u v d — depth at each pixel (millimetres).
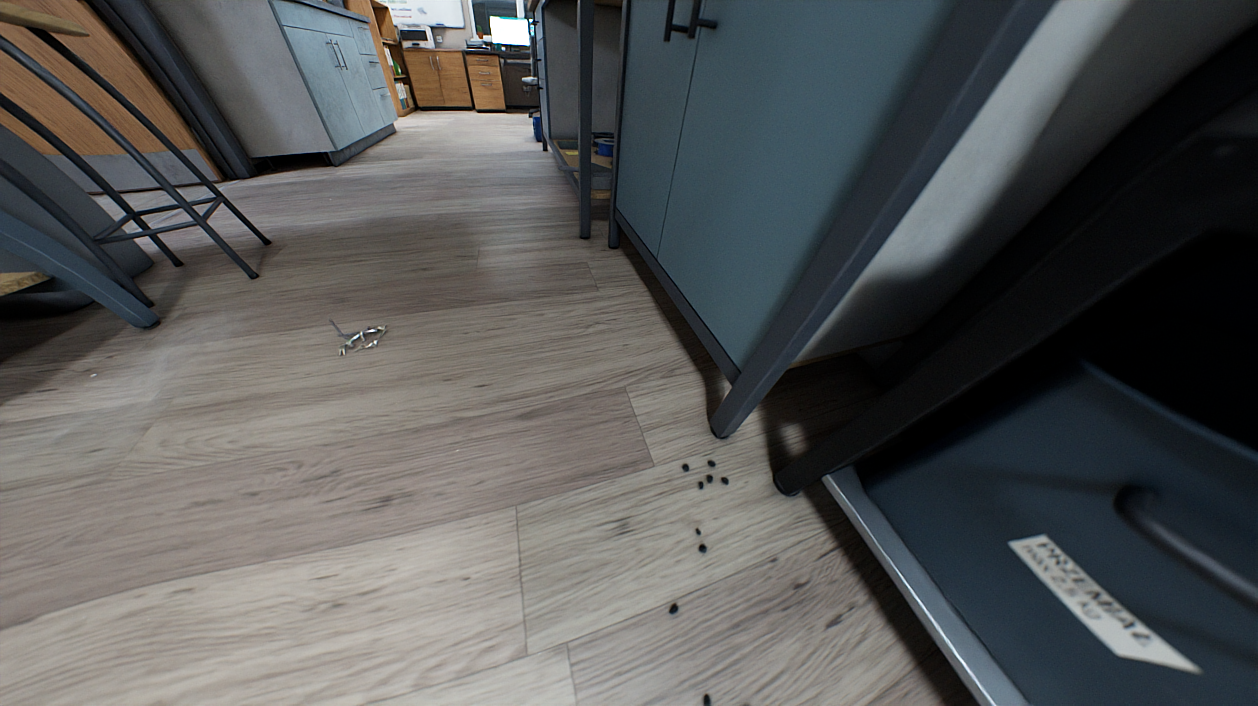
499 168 1861
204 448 454
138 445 439
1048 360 396
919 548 329
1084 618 201
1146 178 140
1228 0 221
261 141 1517
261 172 1630
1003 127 254
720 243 477
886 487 364
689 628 360
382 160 1892
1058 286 180
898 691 315
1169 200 135
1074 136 295
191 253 915
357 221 1165
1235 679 155
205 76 1252
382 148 2158
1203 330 257
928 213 318
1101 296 163
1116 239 153
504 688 305
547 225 1243
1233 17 236
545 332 755
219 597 320
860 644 351
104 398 492
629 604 376
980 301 492
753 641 353
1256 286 251
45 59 1003
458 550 403
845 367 745
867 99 236
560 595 377
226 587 329
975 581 274
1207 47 254
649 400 626
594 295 891
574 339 745
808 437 586
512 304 829
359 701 279
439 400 583
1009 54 159
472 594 368
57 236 634
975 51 161
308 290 808
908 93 201
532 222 1255
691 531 448
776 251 367
